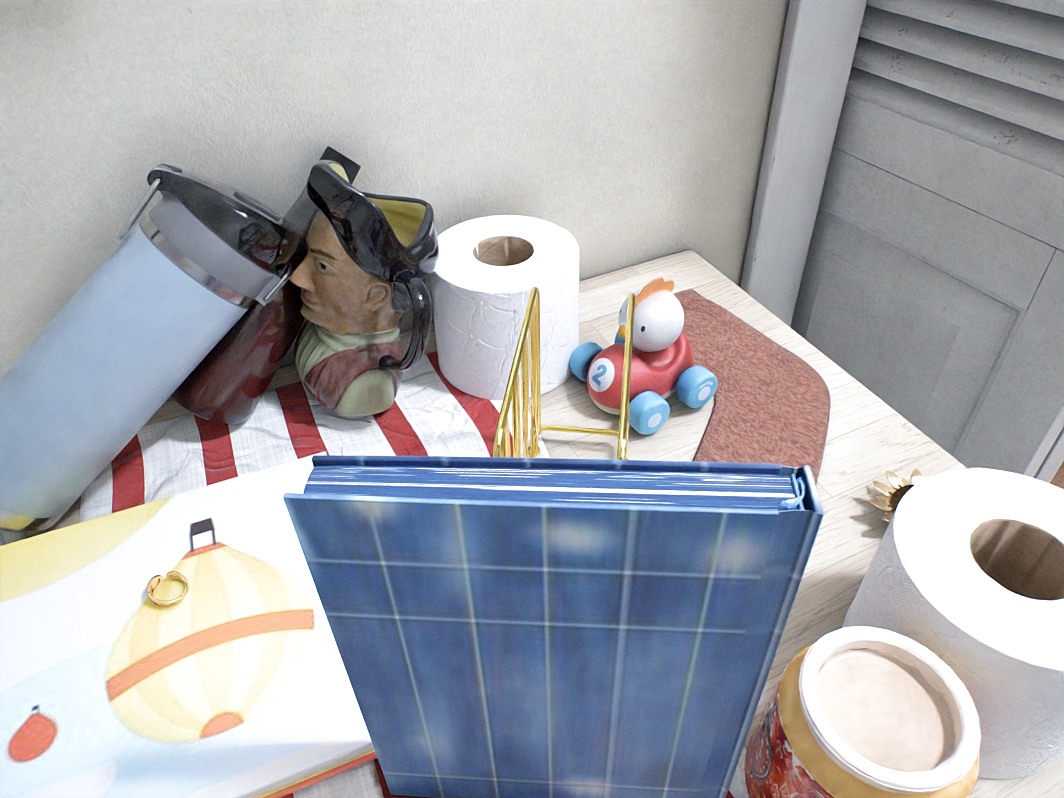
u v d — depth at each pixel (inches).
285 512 18.79
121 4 17.19
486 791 13.99
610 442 21.48
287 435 22.00
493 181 24.06
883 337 30.60
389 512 8.88
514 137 23.47
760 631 10.14
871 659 13.03
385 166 22.20
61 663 15.83
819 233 31.83
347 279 19.36
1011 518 14.20
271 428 22.26
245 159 20.37
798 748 12.14
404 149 22.15
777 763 12.70
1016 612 12.72
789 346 24.55
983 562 15.07
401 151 22.14
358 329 20.70
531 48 22.02
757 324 25.50
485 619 10.23
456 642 10.66
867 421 21.82
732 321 25.41
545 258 21.70
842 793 11.61
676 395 22.91
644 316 20.69
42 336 17.76
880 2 25.70
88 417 17.72
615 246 27.87
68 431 17.66
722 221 29.49
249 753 14.32
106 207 19.57
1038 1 21.52
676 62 24.40
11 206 18.62
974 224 25.45
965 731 11.68
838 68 26.51
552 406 22.70
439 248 22.19
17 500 17.84
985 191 24.72
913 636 13.54
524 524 8.87
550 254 21.86
